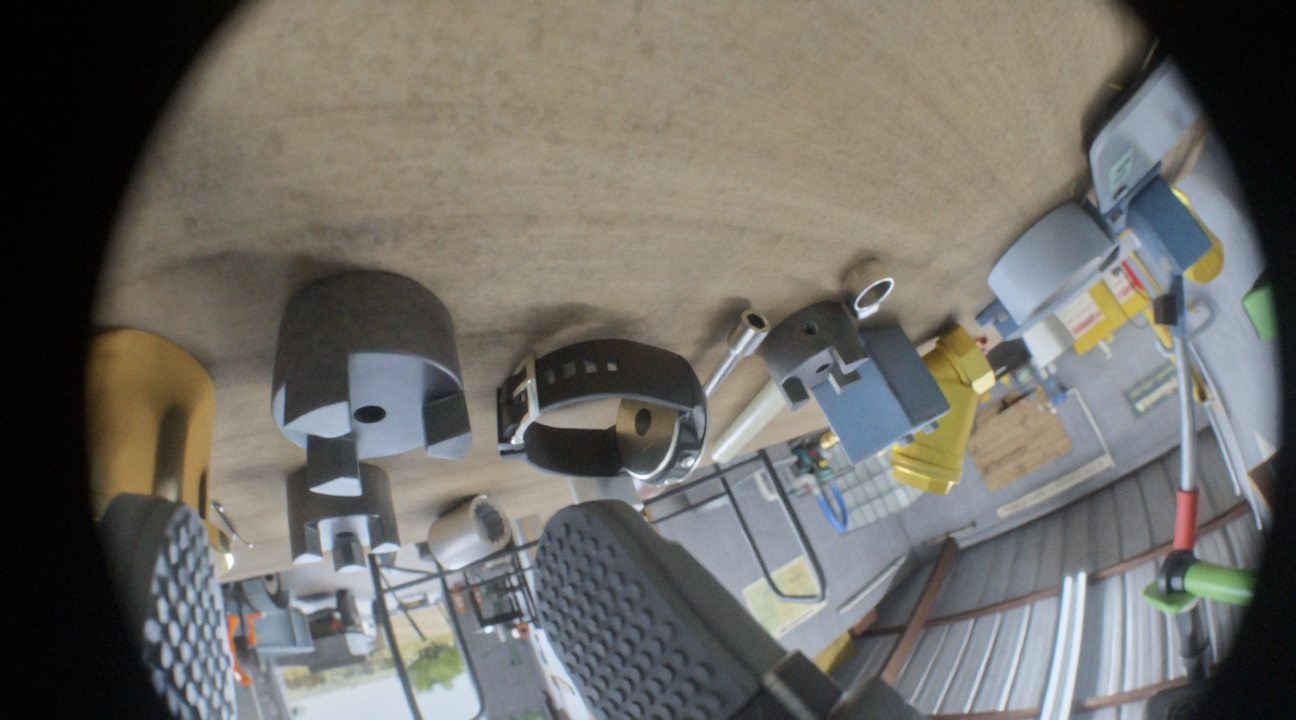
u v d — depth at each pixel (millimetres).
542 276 110
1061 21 64
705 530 3865
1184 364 215
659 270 129
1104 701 1207
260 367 79
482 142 67
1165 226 189
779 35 67
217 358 67
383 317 76
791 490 3393
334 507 126
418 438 107
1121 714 1078
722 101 80
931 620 3476
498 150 71
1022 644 2303
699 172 99
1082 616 1960
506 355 134
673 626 55
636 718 59
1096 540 2427
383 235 73
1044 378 2906
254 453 103
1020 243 224
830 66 78
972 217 174
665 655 56
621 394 130
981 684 2294
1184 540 213
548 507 327
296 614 2270
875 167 119
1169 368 2112
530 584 3306
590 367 165
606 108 72
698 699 51
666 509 3813
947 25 69
